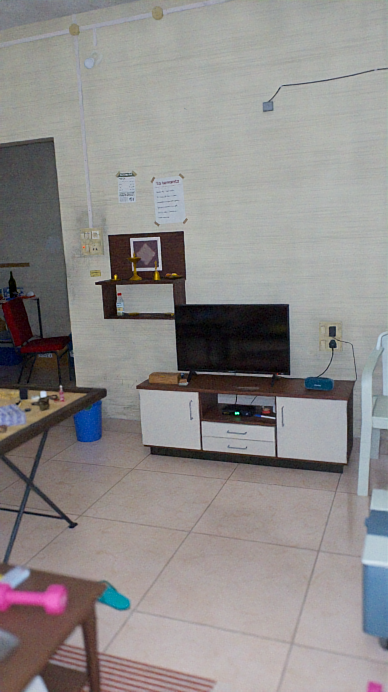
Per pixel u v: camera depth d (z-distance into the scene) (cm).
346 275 344.2
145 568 248.9
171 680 185.4
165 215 377.4
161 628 210.7
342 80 324.2
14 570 173.6
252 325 348.8
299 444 333.2
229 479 332.9
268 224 354.8
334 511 289.6
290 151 341.7
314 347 359.5
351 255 340.9
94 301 409.2
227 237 365.6
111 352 412.4
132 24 360.6
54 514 301.7
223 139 354.4
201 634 206.5
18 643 145.6
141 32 359.5
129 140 376.3
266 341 347.7
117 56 368.1
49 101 391.2
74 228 403.4
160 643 203.0
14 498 322.8
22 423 240.5
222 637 204.4
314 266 349.8
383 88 317.7
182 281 377.6
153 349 399.9
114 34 365.9
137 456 374.3
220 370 362.1
